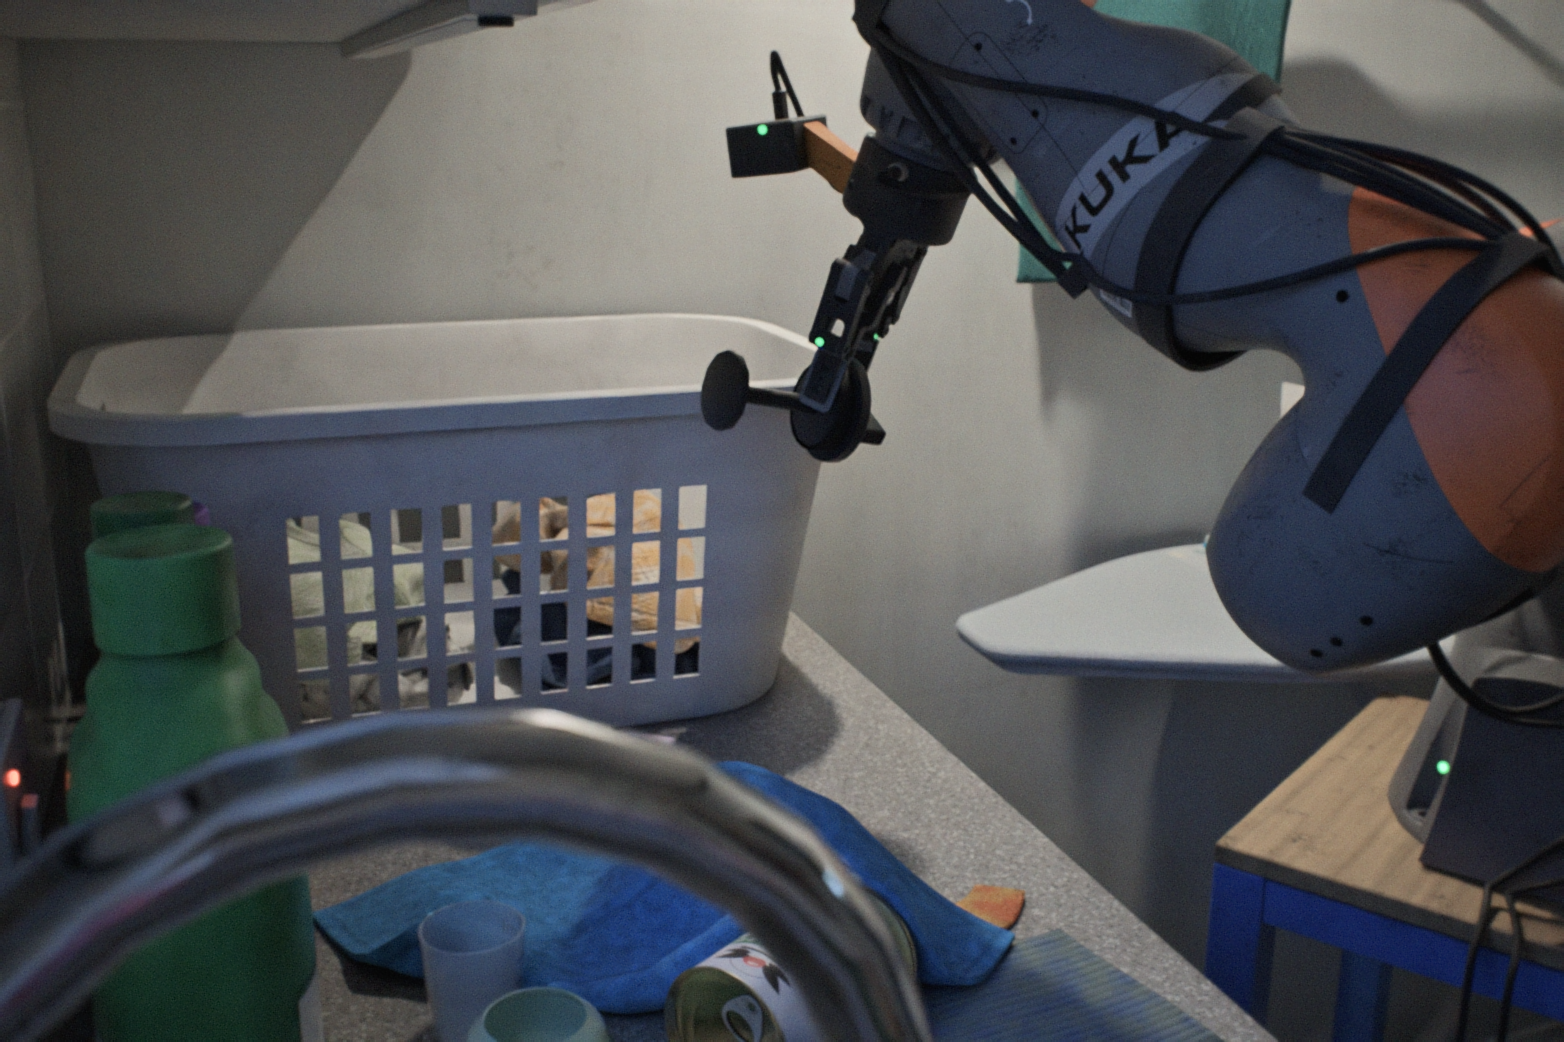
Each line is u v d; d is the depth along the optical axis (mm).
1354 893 1037
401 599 1199
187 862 241
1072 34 782
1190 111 757
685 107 1426
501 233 1397
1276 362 1724
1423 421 663
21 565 1009
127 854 240
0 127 1089
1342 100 1669
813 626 1606
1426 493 665
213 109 1290
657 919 852
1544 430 641
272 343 1312
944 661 1672
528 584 1094
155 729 602
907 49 839
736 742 1145
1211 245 736
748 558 1148
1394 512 674
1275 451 728
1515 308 655
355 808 248
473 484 1050
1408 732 1290
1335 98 1665
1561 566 1026
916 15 825
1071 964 848
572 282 1430
